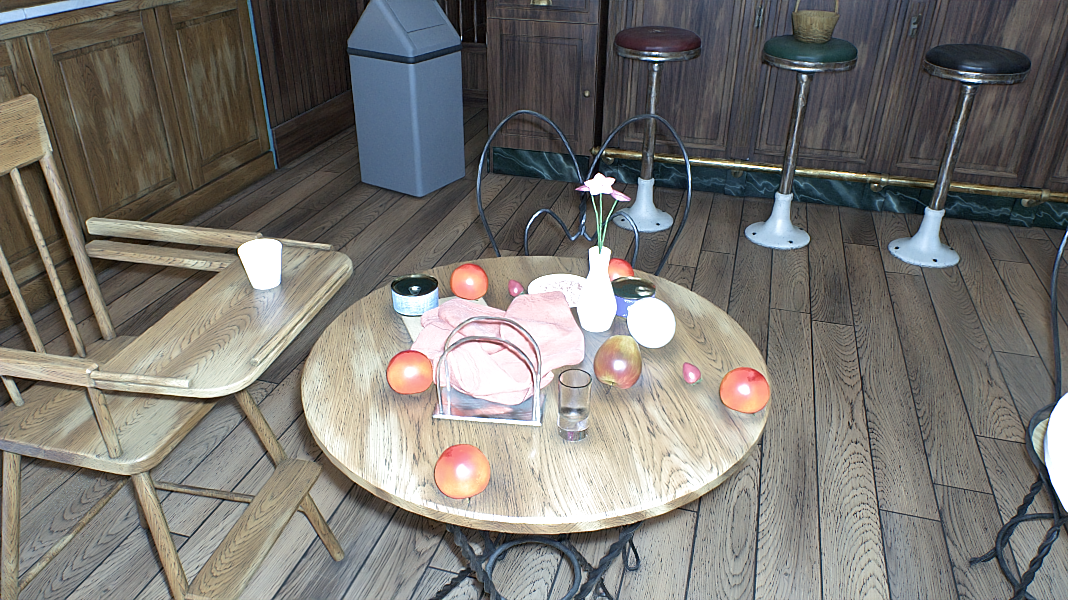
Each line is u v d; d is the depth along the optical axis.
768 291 2.775
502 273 1.251
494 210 3.410
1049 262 2.993
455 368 0.942
